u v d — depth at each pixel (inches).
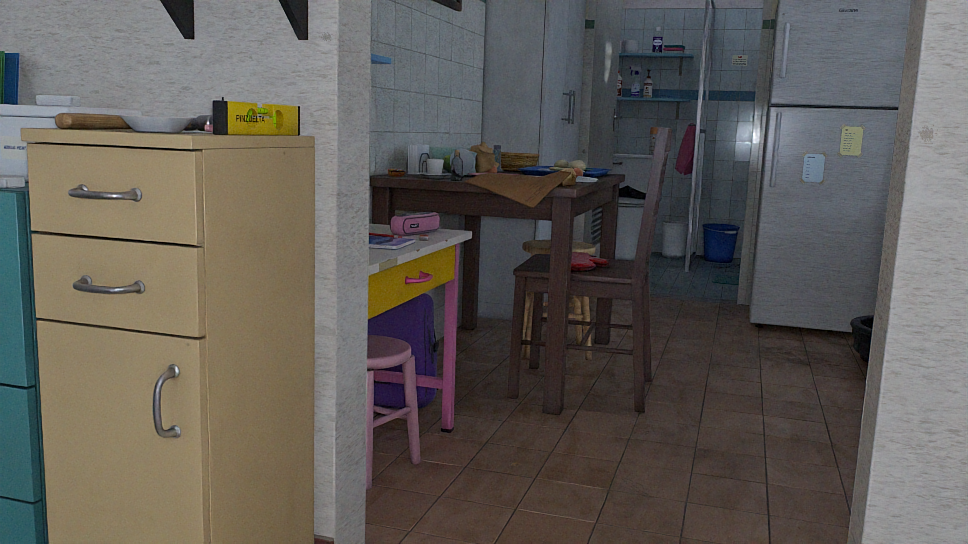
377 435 99.73
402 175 114.13
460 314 155.40
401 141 122.08
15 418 54.44
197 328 48.78
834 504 85.45
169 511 51.41
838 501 86.19
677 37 252.15
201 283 48.69
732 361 138.62
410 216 92.95
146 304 49.58
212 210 48.98
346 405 65.54
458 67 142.96
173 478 50.94
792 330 162.81
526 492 85.69
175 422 50.26
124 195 47.68
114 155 48.65
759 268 158.84
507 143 156.91
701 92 220.43
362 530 70.57
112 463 52.14
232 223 51.01
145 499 51.81
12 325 53.33
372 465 90.88
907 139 50.37
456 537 75.62
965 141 48.71
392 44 116.20
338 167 60.89
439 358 133.88
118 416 51.45
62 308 51.45
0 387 54.41
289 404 59.56
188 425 50.01
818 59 150.44
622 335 153.69
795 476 92.19
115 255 49.70
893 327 51.36
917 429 51.84
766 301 159.37
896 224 51.52
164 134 47.11
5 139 58.85
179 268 48.52
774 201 156.25
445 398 100.83
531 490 86.07
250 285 53.48
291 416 59.98
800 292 157.34
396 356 85.31
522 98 154.80
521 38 153.18
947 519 52.12
